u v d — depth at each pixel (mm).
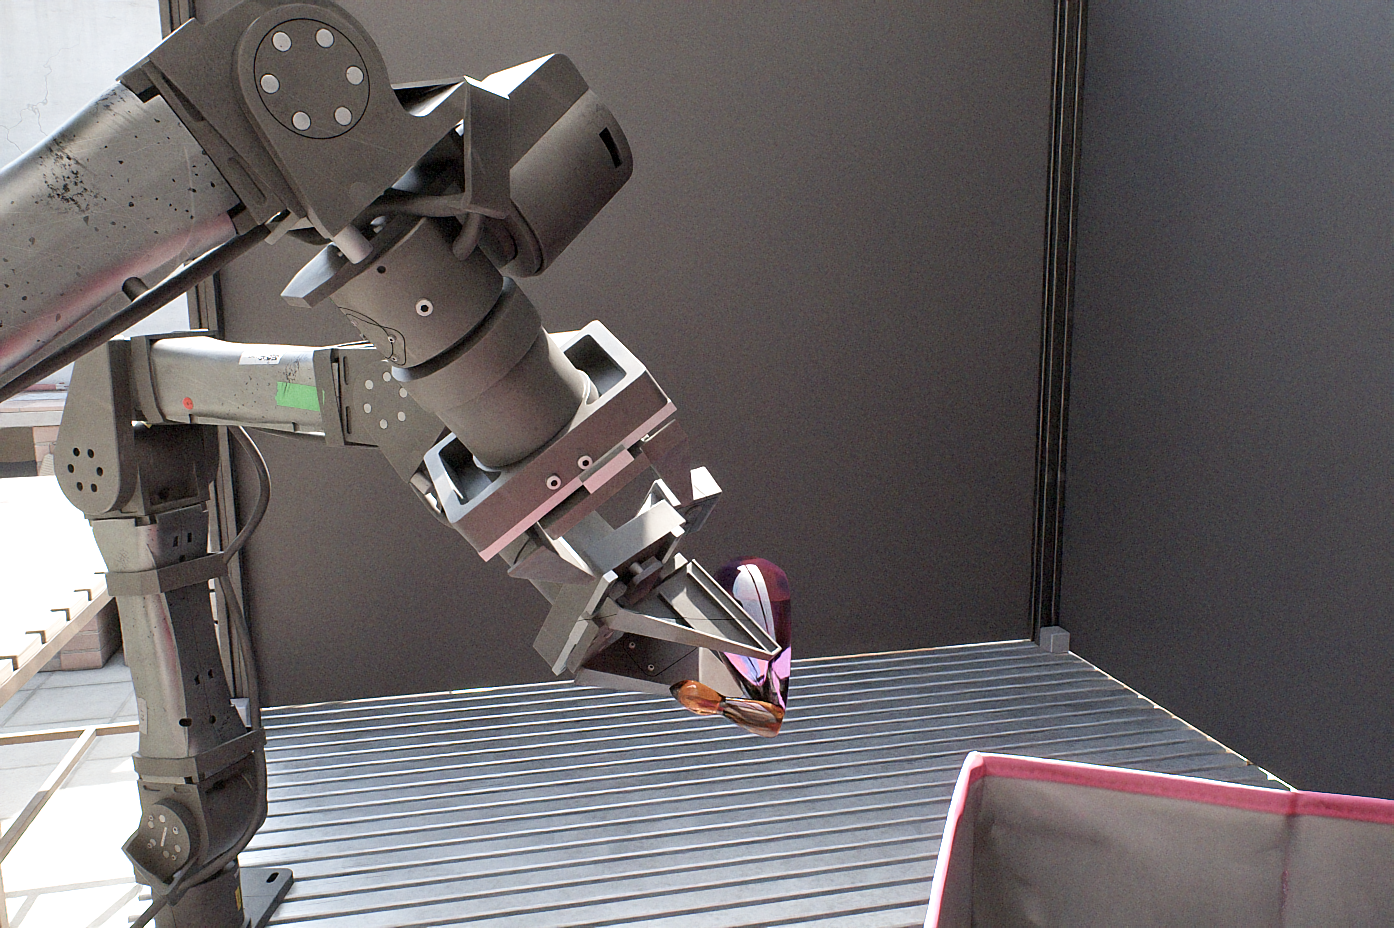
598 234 1281
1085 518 1394
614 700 1303
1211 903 480
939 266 1378
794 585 1410
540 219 417
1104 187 1317
